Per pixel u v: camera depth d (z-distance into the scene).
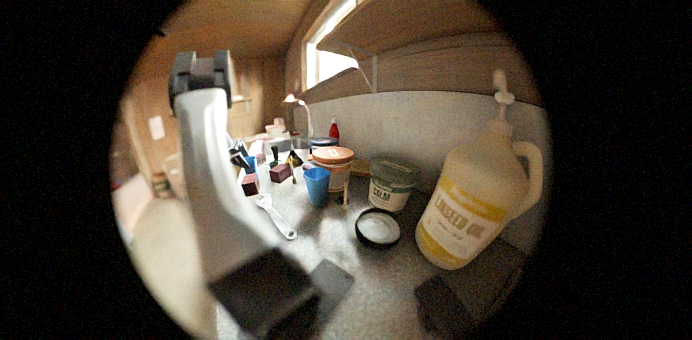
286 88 2.112
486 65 0.120
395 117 0.423
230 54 1.288
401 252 0.199
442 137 0.289
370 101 0.510
